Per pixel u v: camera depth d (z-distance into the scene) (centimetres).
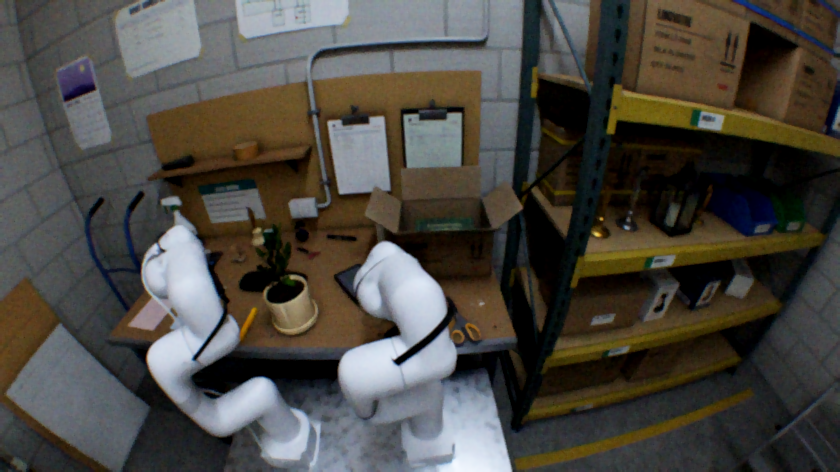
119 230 128.0
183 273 40.7
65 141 96.9
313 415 77.7
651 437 127.7
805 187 114.1
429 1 92.3
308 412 78.3
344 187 121.8
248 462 64.0
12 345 67.9
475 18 96.4
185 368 40.0
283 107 104.5
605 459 122.9
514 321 182.2
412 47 101.1
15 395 61.8
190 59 92.1
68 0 64.0
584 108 116.2
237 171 115.9
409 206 116.9
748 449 107.2
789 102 64.9
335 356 80.5
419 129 111.6
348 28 95.2
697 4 52.3
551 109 116.1
